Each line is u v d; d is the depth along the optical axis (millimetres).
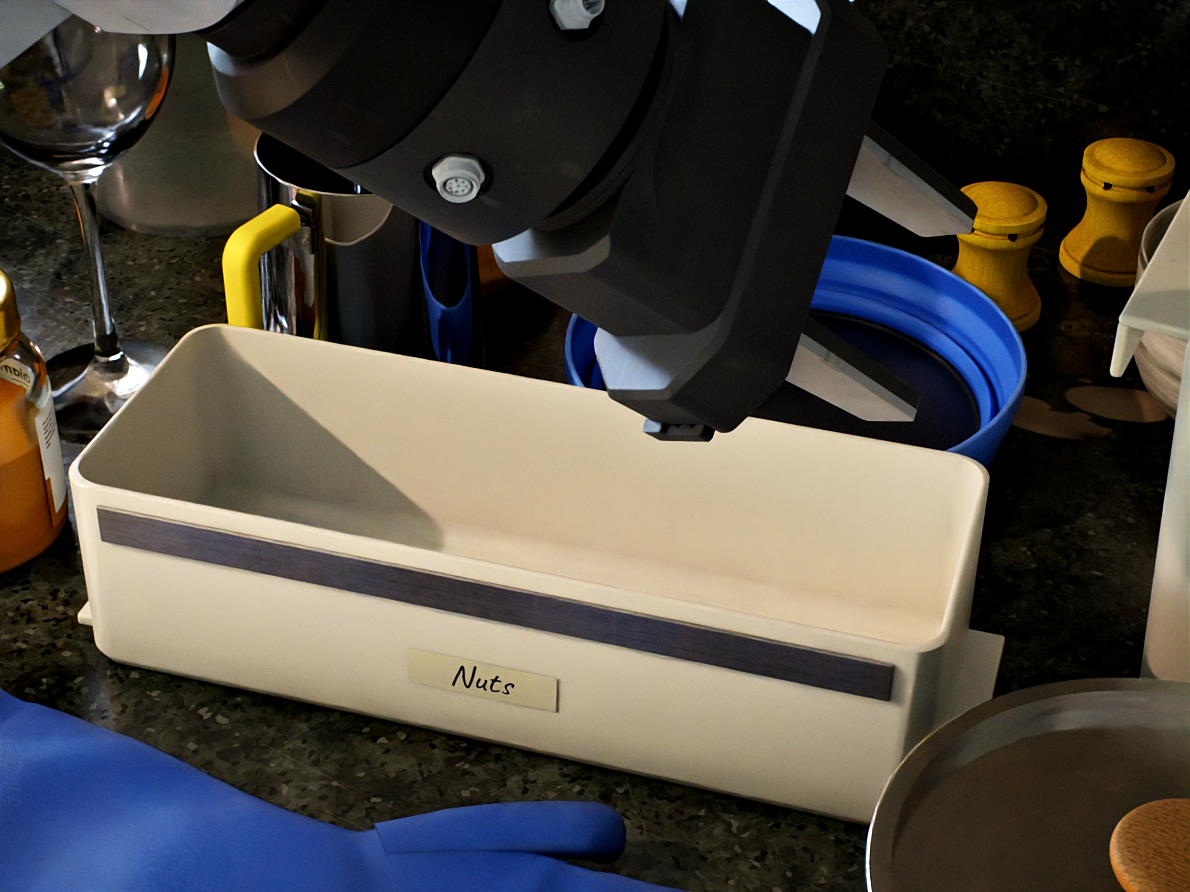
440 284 800
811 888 649
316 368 760
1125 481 824
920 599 739
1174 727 582
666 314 524
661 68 504
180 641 709
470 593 658
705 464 734
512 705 681
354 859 627
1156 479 826
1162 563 659
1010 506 810
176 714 708
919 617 743
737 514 742
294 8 459
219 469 795
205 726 703
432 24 457
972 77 1001
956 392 868
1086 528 799
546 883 621
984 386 854
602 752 681
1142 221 937
